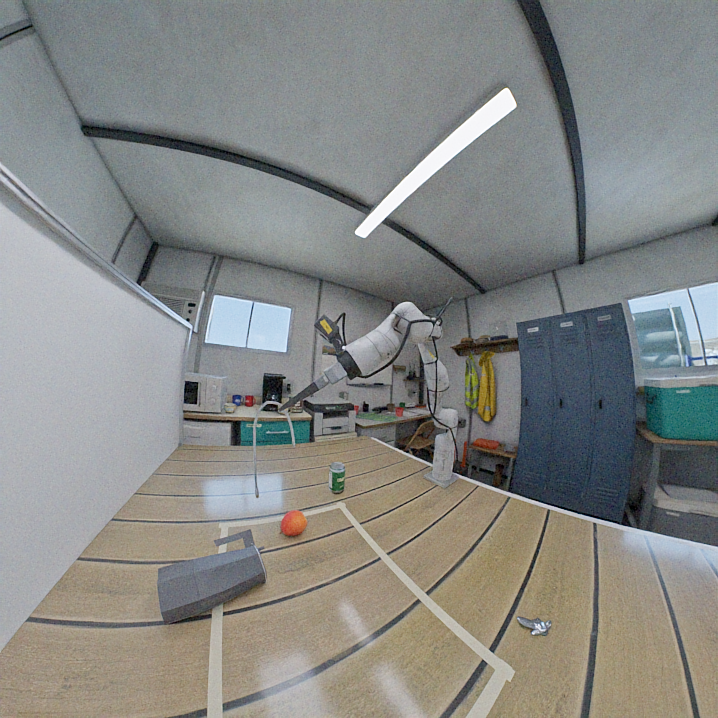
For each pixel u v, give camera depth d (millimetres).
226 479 564
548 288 1399
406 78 343
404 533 389
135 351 392
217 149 582
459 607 156
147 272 1155
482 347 2073
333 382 314
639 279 634
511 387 1700
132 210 758
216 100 359
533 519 323
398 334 2765
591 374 825
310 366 1994
